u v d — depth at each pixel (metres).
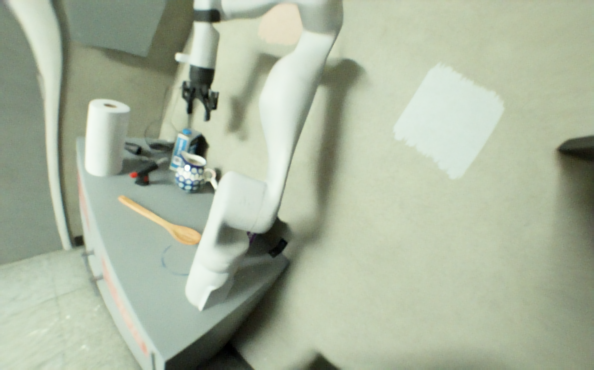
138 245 0.419
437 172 0.403
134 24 0.558
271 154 0.312
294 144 0.301
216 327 0.399
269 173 0.325
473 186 0.365
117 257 0.365
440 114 0.384
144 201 0.542
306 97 0.294
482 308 0.357
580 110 0.228
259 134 0.657
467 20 0.300
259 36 0.610
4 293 0.567
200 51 0.444
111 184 0.518
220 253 0.302
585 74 0.224
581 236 0.242
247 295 0.462
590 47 0.222
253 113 0.661
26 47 0.400
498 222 0.339
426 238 0.429
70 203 0.798
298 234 0.622
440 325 0.418
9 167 0.490
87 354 0.552
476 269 0.370
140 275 0.365
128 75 0.737
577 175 0.236
